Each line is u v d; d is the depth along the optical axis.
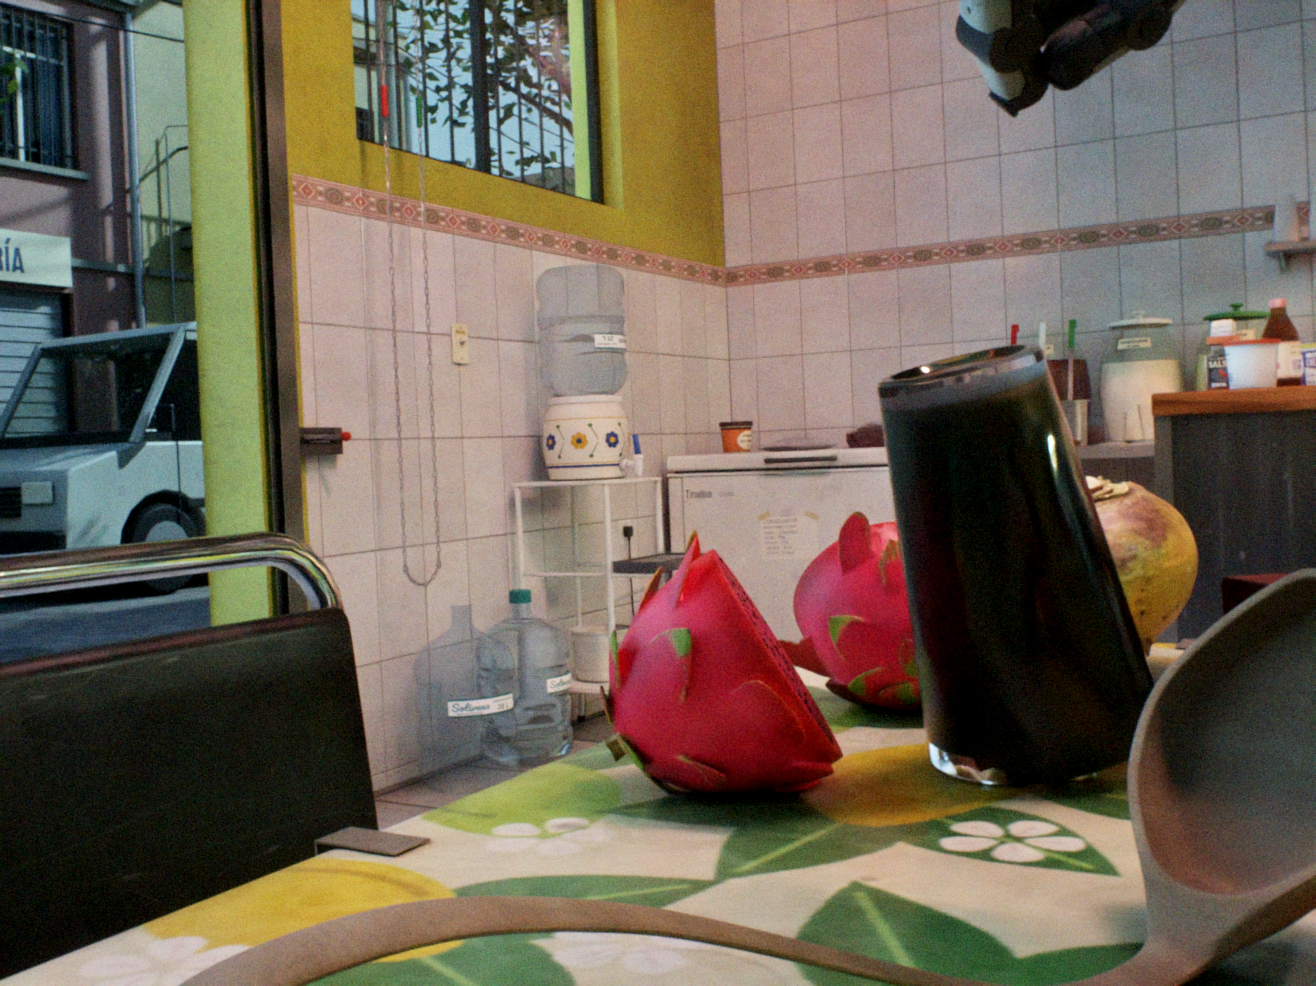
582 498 4.430
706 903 0.367
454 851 0.425
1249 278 4.425
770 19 5.261
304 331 3.327
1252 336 4.174
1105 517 0.667
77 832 0.671
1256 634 0.348
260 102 3.173
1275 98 4.361
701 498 4.743
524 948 0.338
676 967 0.322
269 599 3.202
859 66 5.083
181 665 0.739
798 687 0.477
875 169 5.068
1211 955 0.298
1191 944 0.302
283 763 0.785
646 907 0.230
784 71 5.240
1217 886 0.319
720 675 0.448
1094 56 0.388
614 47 4.710
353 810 0.820
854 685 0.600
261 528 3.198
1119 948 0.321
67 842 0.665
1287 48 4.336
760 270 5.329
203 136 3.245
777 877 0.386
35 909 0.644
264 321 3.171
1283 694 0.341
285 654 0.797
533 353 4.202
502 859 0.415
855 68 5.091
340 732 0.820
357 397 3.491
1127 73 4.593
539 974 0.321
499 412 4.036
